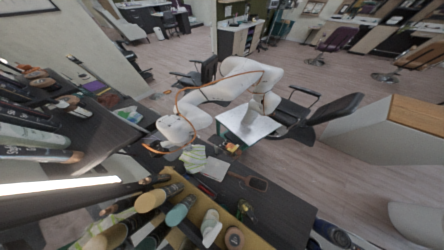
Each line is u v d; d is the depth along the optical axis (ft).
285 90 7.828
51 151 0.732
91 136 1.014
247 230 1.293
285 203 1.856
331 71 9.378
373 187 4.237
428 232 3.025
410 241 3.375
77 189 0.797
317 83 8.334
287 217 1.749
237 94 1.051
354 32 7.245
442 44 5.956
